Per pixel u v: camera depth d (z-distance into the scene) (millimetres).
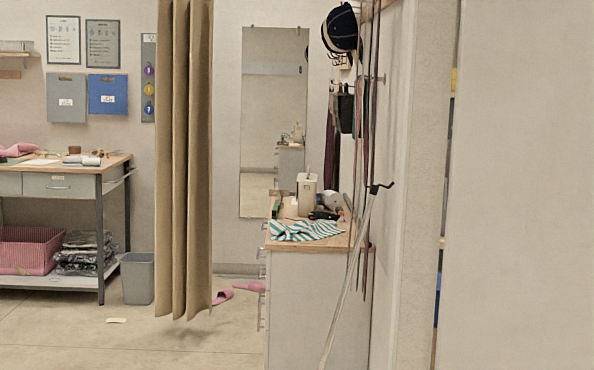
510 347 1716
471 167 1630
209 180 3196
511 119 1611
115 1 4089
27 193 3590
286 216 2673
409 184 1686
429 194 1690
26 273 3784
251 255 4363
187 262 3161
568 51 1586
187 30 3137
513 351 1718
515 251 1671
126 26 4115
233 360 3053
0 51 3988
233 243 4350
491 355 1718
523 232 1663
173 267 3176
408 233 1708
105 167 3616
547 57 1588
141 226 4336
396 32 1933
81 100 4157
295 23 4102
